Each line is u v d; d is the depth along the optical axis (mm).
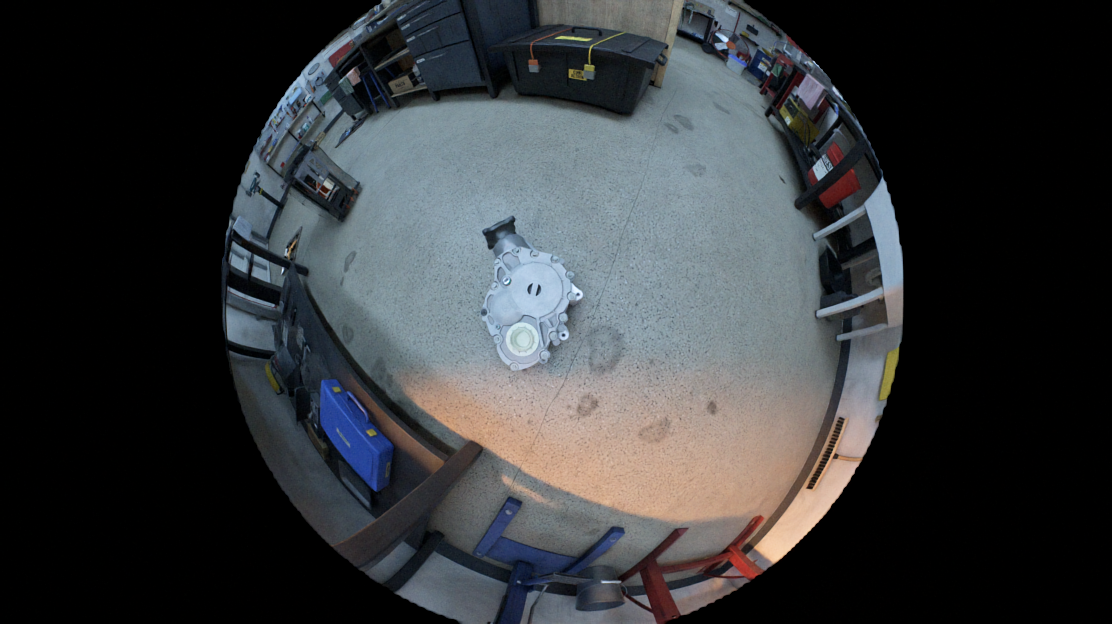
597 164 747
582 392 595
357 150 931
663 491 503
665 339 616
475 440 568
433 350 629
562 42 478
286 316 491
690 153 764
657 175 734
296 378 425
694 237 678
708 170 744
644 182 727
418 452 396
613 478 530
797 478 369
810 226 690
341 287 692
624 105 736
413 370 616
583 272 664
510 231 605
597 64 557
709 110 863
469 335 636
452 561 327
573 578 194
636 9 372
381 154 864
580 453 555
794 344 576
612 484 524
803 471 360
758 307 619
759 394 552
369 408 418
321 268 726
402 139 872
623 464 540
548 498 518
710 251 667
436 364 620
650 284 650
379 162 846
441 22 301
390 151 858
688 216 695
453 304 657
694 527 432
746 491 445
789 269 643
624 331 626
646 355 609
